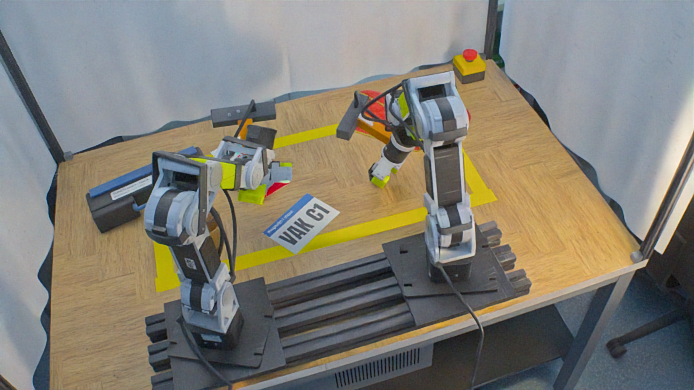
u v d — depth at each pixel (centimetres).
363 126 128.1
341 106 161.6
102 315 120.2
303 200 138.9
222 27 144.2
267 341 109.5
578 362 156.3
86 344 115.7
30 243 125.8
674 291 185.6
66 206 142.0
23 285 114.8
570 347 161.9
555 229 129.3
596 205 133.3
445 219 105.7
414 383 157.8
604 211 131.9
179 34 141.8
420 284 115.2
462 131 97.4
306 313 113.9
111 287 125.0
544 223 130.6
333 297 116.1
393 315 112.8
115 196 135.2
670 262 143.2
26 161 136.0
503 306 117.1
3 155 117.6
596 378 179.0
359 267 121.4
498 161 144.4
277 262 127.5
